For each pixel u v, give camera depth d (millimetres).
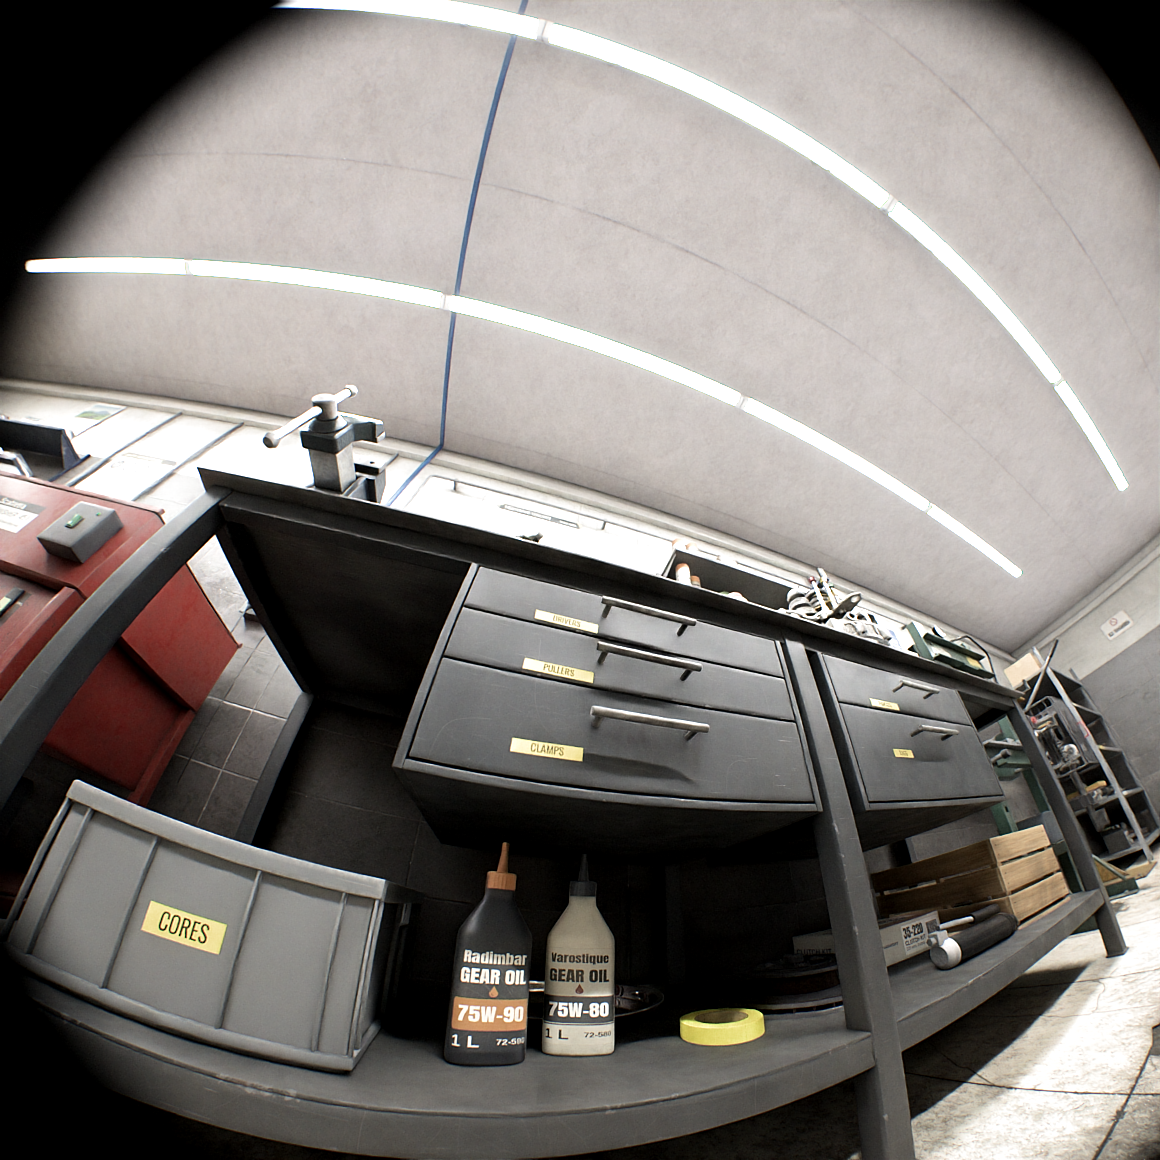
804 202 1101
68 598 315
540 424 1897
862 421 1883
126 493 929
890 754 661
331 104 628
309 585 638
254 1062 157
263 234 929
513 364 1639
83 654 236
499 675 472
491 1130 182
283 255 1028
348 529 512
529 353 1606
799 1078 277
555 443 1988
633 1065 314
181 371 1255
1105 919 613
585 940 431
